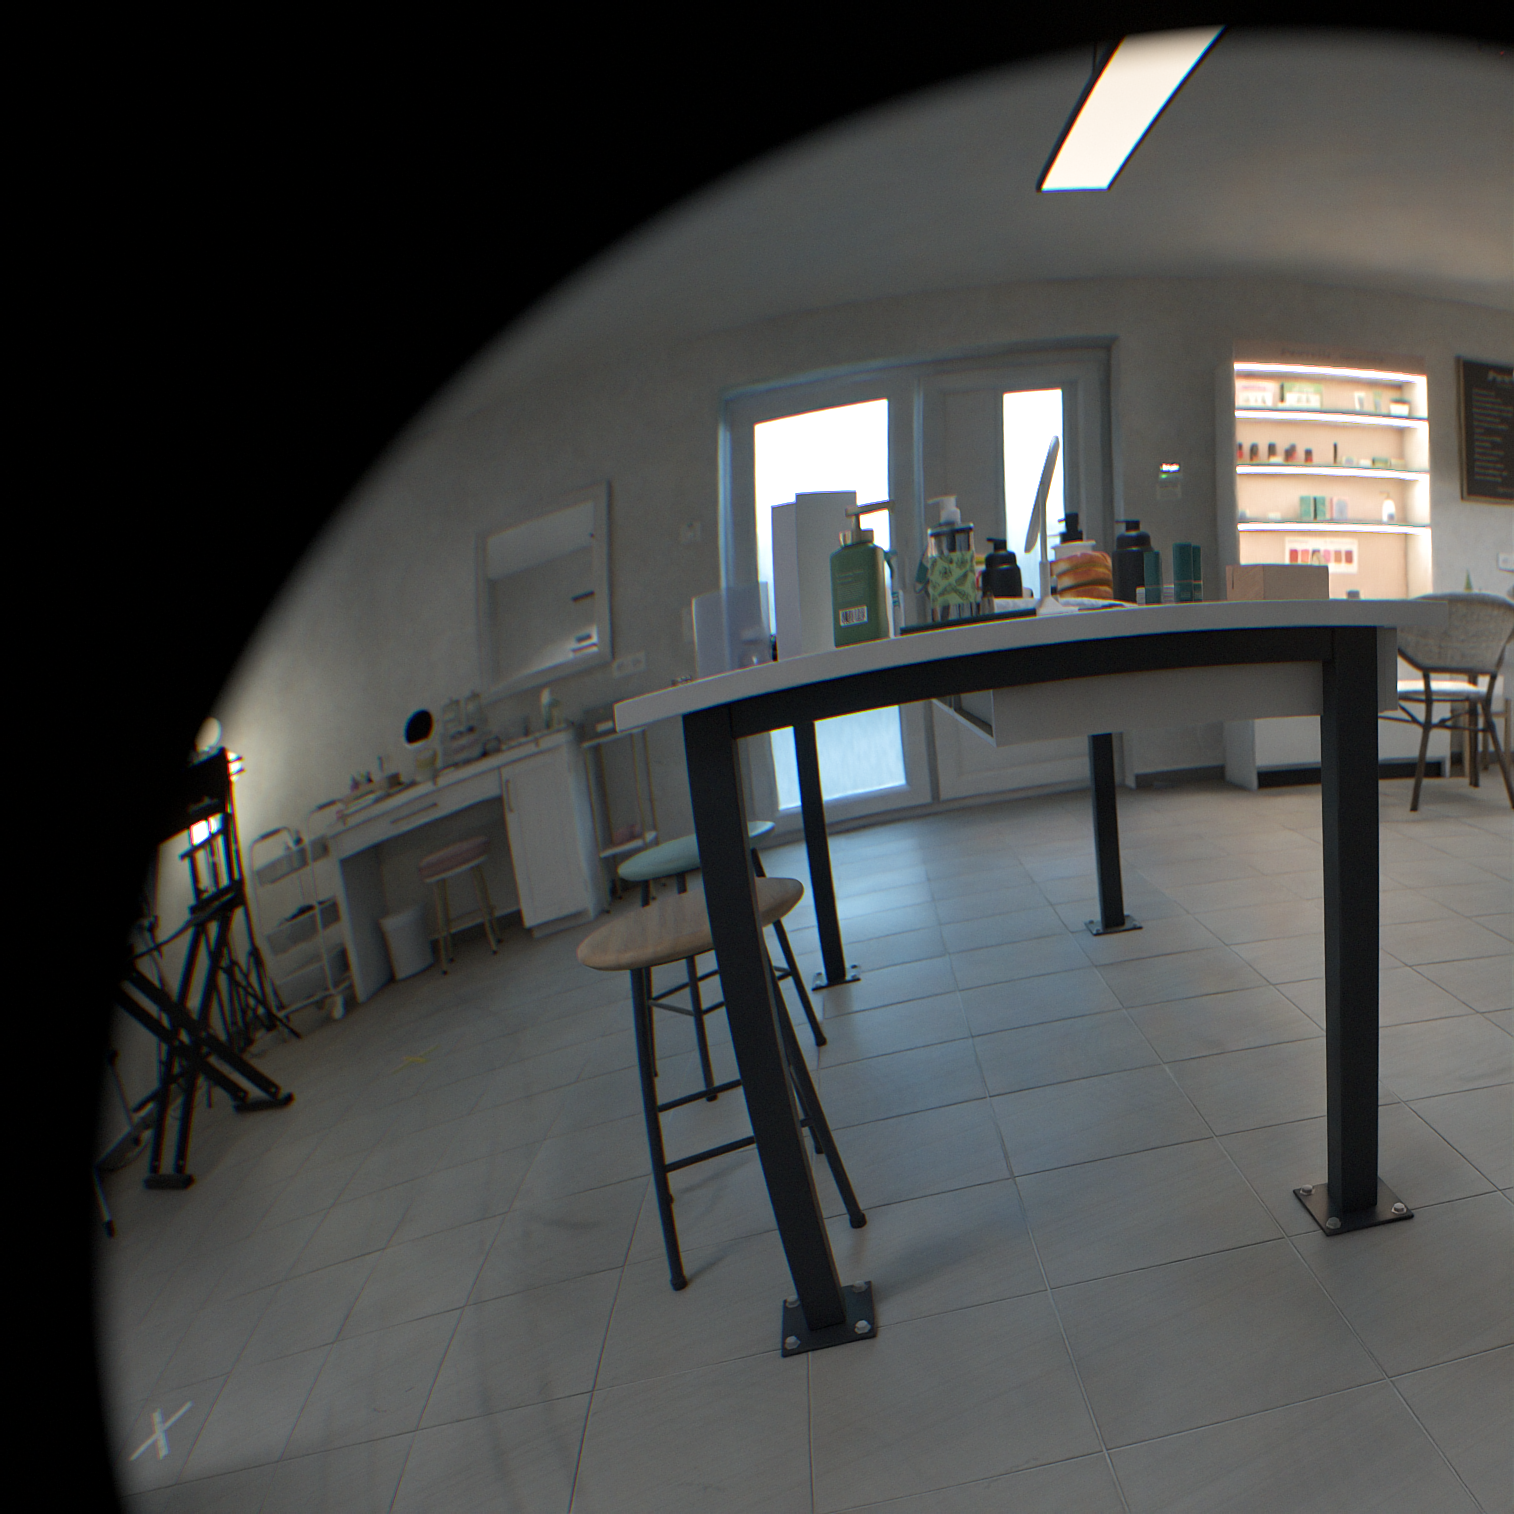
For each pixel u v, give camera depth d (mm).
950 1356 1212
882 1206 1506
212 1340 1192
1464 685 4033
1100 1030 2032
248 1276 1375
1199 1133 1658
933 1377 1180
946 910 2886
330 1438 1024
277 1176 1759
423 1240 1466
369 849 3024
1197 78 1472
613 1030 2282
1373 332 3678
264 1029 3060
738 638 3627
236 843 2493
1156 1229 1432
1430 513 4032
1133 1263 1366
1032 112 1559
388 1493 956
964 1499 1022
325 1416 1060
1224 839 3473
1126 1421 1119
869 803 4274
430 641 2866
